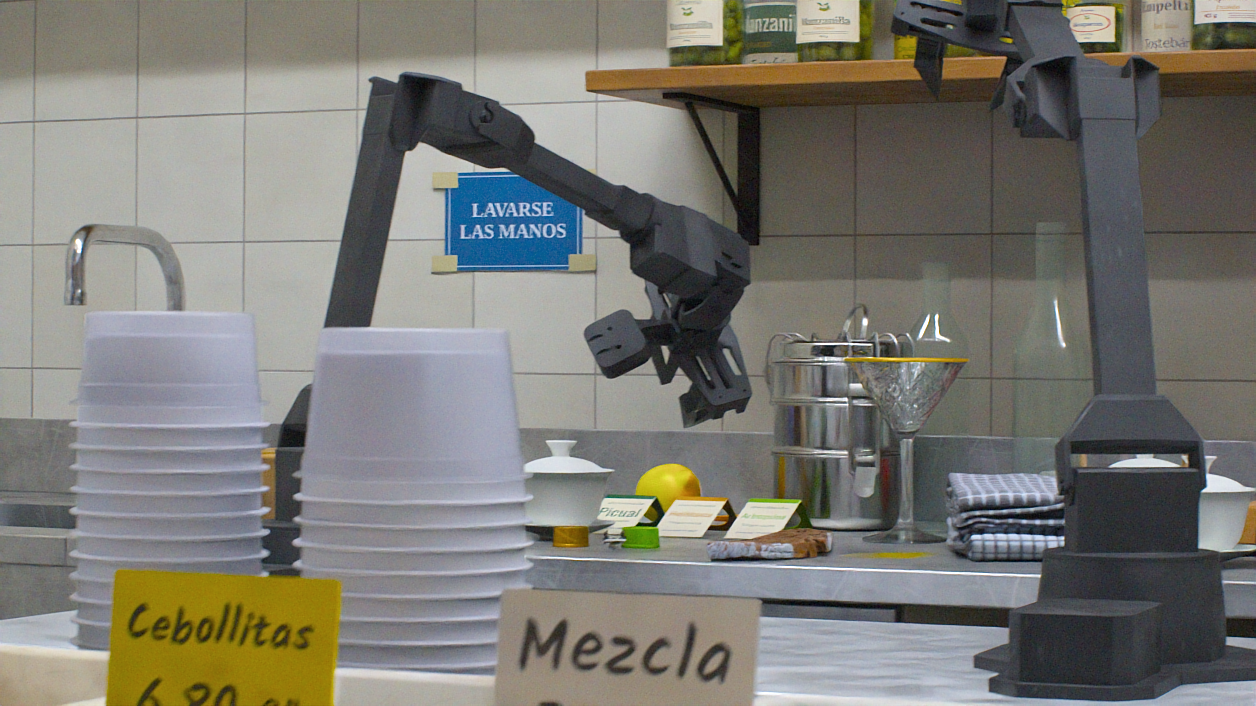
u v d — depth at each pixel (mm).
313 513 1386
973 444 3012
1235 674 1940
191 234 3416
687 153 3157
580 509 2714
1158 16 2864
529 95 3235
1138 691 1840
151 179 3440
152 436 1426
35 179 3509
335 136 3336
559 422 3220
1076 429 2019
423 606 1361
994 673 1994
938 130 3040
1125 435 2020
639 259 2461
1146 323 2050
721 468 3128
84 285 3089
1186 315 2932
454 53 3273
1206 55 2671
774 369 2921
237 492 1440
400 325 3302
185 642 1013
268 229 3373
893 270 3061
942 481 3026
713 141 3144
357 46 3324
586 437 3193
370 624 1364
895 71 2796
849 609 2427
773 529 2745
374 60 3315
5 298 3527
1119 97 2093
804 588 2428
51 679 1354
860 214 3076
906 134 3054
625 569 2495
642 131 3179
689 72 2885
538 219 3227
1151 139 2946
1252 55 2654
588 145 3205
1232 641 2203
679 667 937
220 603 1010
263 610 1003
